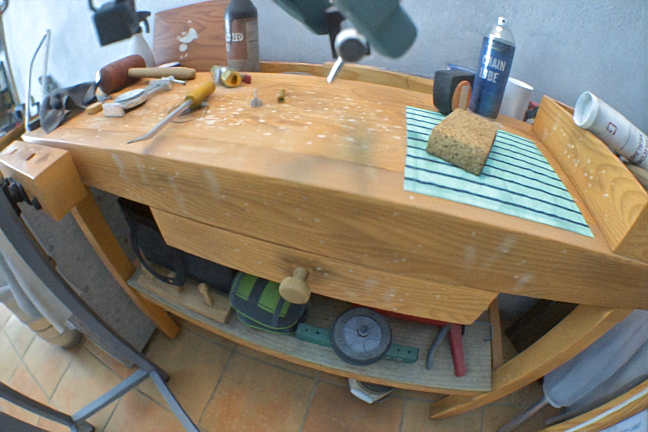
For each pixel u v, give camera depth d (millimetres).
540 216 196
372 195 213
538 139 344
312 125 309
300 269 300
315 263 290
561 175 260
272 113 336
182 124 317
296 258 294
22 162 271
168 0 577
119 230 757
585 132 218
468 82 326
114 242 589
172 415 677
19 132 773
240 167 239
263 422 704
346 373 558
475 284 237
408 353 507
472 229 199
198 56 630
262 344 552
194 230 325
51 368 667
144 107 383
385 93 422
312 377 838
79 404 601
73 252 587
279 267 315
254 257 318
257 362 871
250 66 547
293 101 372
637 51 240
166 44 636
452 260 227
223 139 281
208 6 562
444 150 249
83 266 620
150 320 832
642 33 199
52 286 356
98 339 646
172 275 578
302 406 755
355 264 272
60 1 600
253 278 541
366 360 453
